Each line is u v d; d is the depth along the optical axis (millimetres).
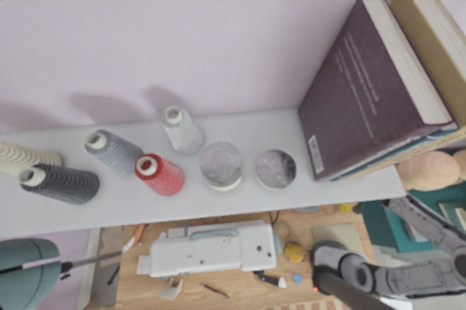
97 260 1070
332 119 297
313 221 880
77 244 1359
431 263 385
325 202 366
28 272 589
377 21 209
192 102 389
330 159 314
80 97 343
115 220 357
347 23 242
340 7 237
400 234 767
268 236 610
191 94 365
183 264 584
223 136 417
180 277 805
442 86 188
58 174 297
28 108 358
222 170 306
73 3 207
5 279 540
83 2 207
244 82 348
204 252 595
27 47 248
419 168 684
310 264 819
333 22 255
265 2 223
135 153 363
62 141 415
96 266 1479
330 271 641
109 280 1419
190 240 608
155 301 776
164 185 317
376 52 201
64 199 324
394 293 459
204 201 369
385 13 213
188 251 596
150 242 853
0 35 228
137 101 369
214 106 410
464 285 321
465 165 721
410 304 1382
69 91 327
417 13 205
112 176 387
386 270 489
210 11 227
